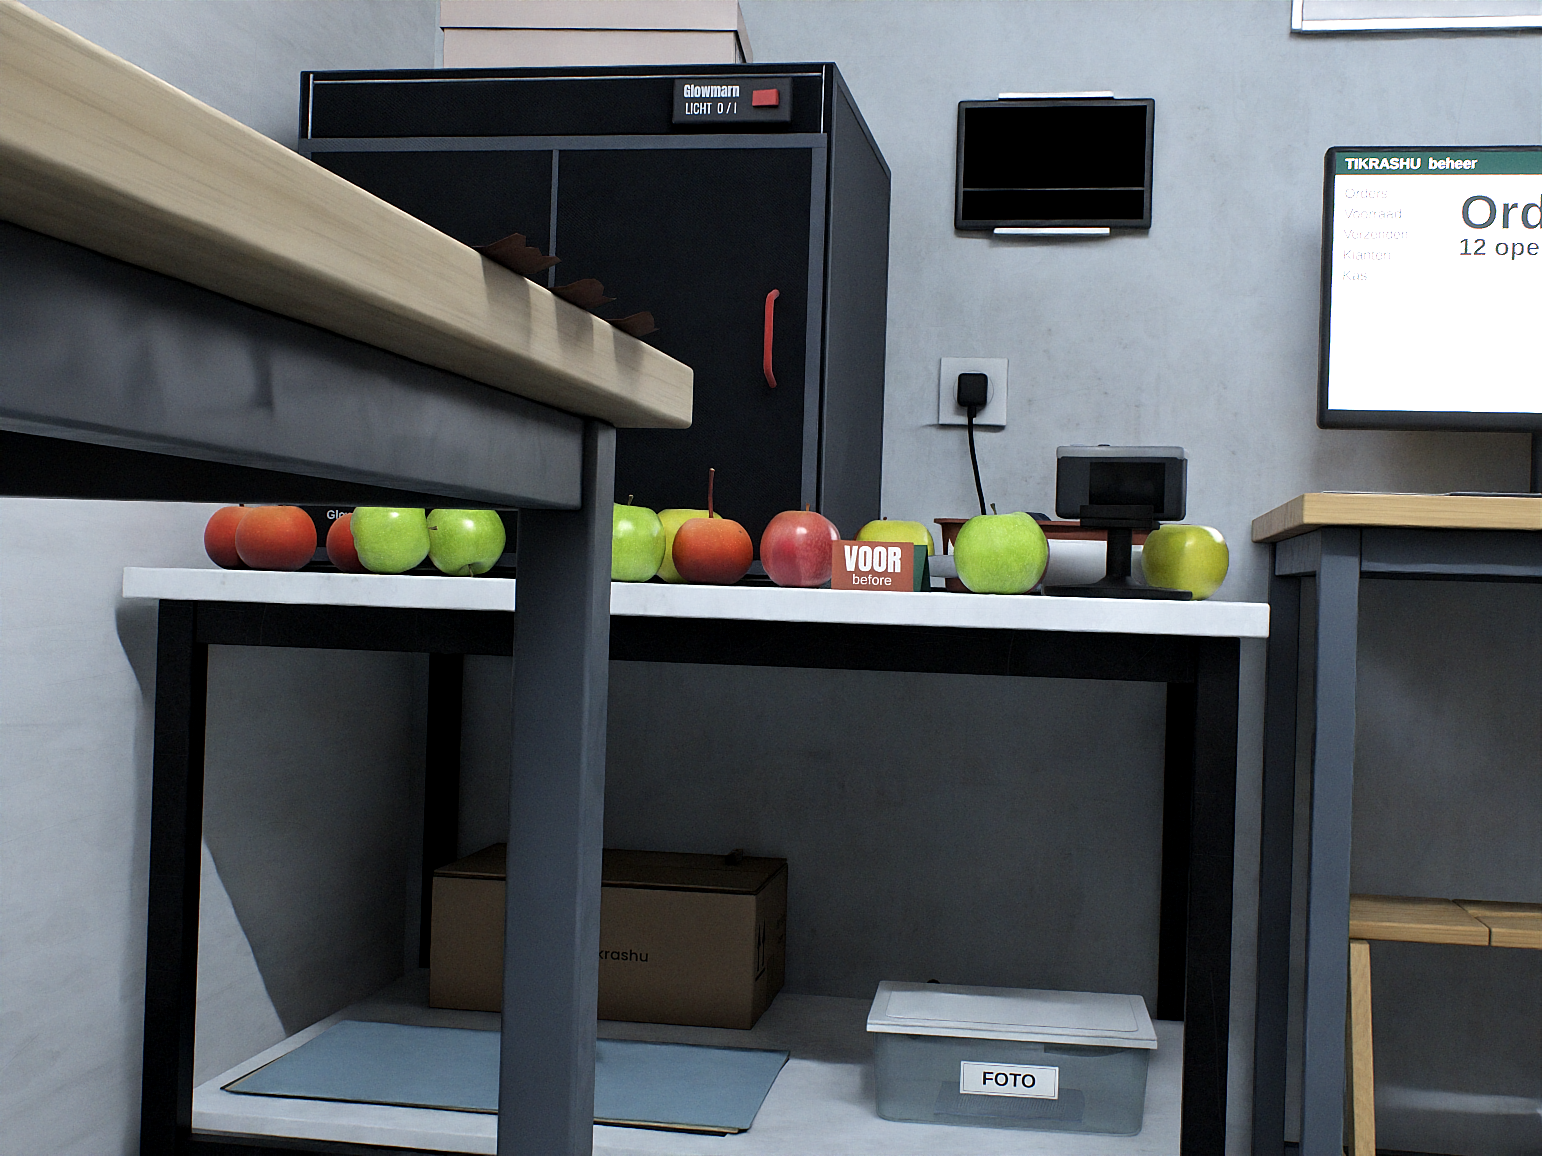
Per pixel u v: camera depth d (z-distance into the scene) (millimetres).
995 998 1912
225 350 489
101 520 1732
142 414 449
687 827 2455
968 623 1594
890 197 2394
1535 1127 2268
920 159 2414
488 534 1880
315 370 545
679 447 1918
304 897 2200
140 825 1819
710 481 1741
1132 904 2355
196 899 1773
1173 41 2360
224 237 412
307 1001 2217
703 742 2453
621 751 2472
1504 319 2146
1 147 329
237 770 2019
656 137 1925
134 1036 1820
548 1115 825
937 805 2399
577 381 687
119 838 1781
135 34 1765
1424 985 2293
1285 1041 2269
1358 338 2171
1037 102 2369
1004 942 2382
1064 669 1614
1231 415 2342
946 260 2406
